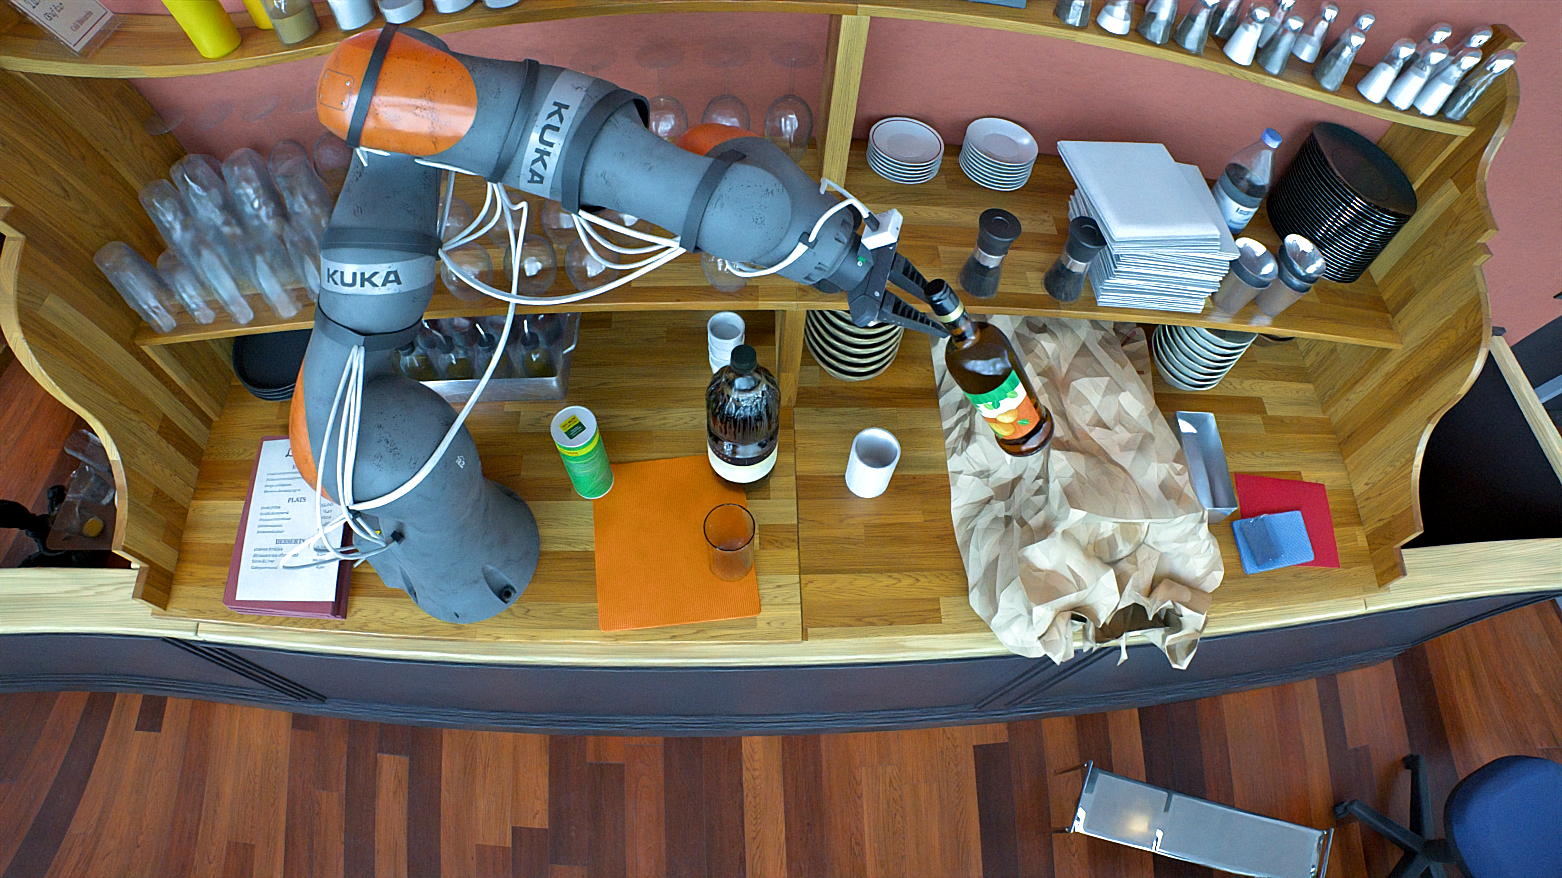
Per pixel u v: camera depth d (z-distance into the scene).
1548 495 1.565
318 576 1.098
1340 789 2.029
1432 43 0.969
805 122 1.219
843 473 1.295
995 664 1.410
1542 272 1.490
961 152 1.223
